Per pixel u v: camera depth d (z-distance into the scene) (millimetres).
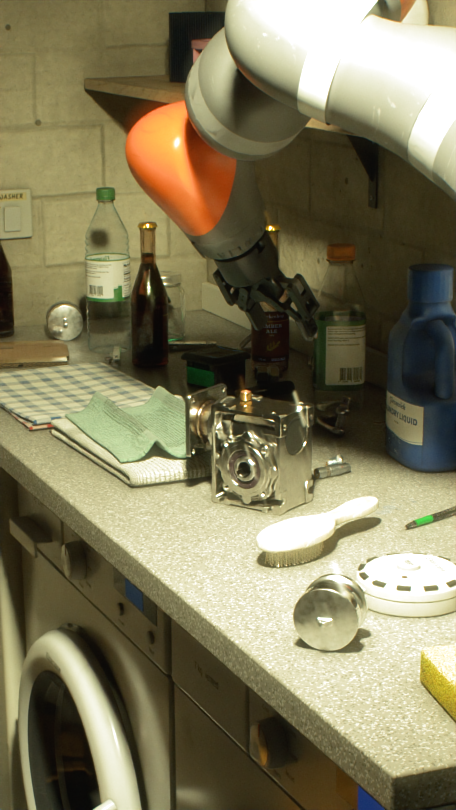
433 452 2164
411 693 1529
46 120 3024
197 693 1925
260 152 1853
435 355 2141
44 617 2489
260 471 2023
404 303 2543
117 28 3017
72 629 2393
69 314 2975
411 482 2142
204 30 2765
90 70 3023
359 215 2635
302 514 2028
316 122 2202
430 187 2426
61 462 2263
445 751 1416
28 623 2577
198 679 1916
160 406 2378
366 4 1580
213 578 1825
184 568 1857
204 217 2026
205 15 2751
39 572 2480
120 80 2933
